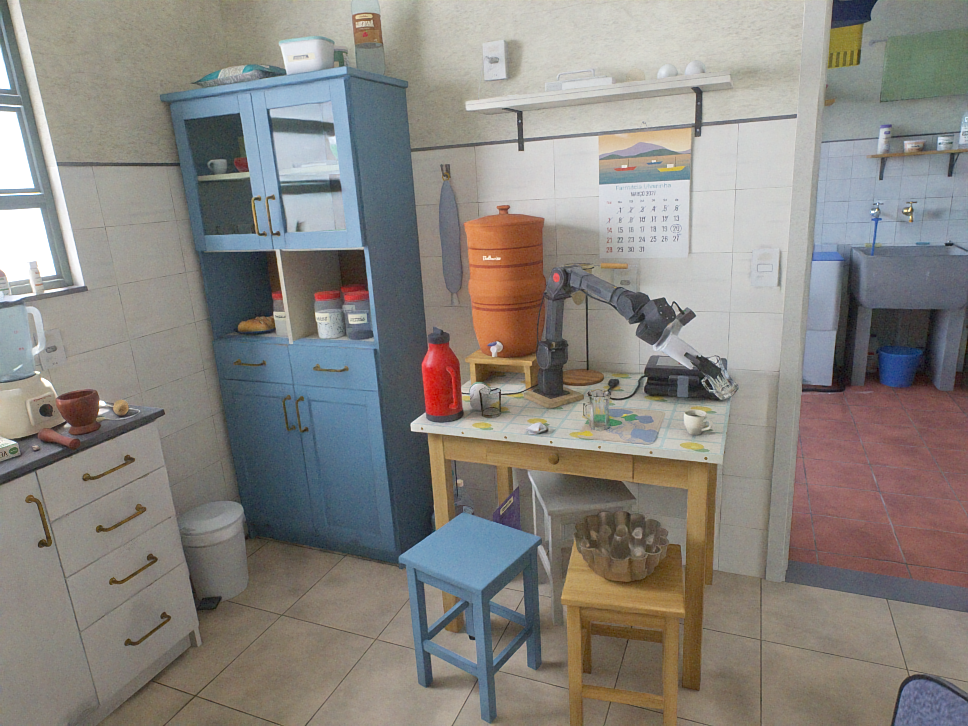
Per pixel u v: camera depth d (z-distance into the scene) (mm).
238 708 1895
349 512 2536
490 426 1886
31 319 1967
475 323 2217
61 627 1702
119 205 2218
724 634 2075
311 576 2529
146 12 2276
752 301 2102
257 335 2574
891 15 4070
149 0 2284
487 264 2100
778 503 2239
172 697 1953
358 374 2330
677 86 1845
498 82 2228
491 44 2159
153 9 2301
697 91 1944
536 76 2173
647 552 1733
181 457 2518
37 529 1630
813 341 4235
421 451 2629
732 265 2096
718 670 1928
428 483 2703
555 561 2093
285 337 2506
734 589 2294
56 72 1998
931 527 2603
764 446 2215
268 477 2660
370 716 1837
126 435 1851
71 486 1707
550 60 2141
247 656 2109
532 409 2005
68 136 2043
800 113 1897
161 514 1977
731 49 1931
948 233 4265
